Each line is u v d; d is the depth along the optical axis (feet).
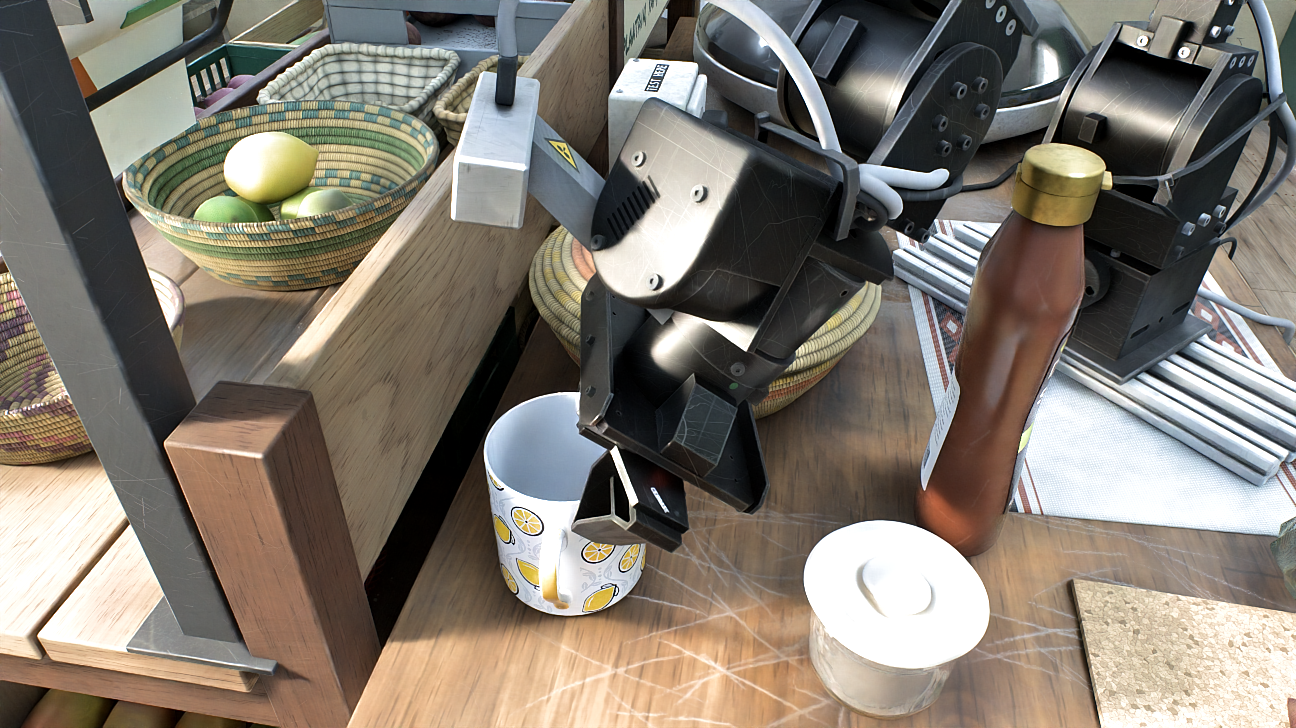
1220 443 1.818
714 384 1.273
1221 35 1.663
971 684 1.429
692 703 1.394
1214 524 1.707
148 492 1.315
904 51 1.098
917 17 1.158
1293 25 9.647
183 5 11.070
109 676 1.688
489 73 1.230
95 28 1.299
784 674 1.437
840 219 1.091
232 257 2.248
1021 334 1.334
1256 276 7.660
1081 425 1.931
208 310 2.335
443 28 4.085
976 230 2.476
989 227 2.623
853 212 1.086
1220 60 1.600
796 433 1.897
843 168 1.041
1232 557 1.647
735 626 1.508
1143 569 1.621
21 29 0.959
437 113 2.852
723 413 1.256
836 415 1.945
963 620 1.298
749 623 1.514
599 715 1.375
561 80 2.636
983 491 1.531
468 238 1.990
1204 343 2.065
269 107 2.741
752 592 1.565
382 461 1.661
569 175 1.130
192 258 2.362
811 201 1.072
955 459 1.529
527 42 3.306
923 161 1.138
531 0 3.396
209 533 1.318
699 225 1.010
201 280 2.449
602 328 1.321
